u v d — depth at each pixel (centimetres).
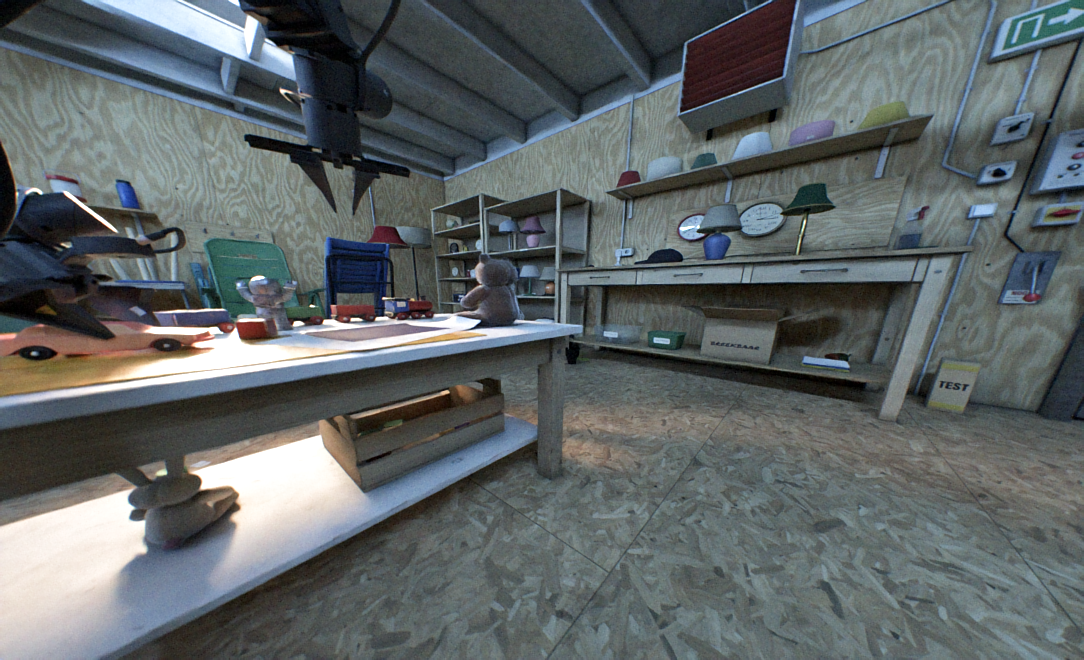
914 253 108.0
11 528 49.2
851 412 131.2
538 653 42.9
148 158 213.3
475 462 69.1
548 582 53.4
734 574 55.2
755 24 141.3
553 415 77.7
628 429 113.4
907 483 82.1
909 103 138.6
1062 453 98.3
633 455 95.3
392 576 54.4
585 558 58.3
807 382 175.2
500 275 67.3
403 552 59.4
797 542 62.4
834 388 164.4
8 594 38.6
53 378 27.1
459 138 292.8
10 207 18.6
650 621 47.2
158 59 194.4
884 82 142.0
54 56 182.1
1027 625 47.0
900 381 118.2
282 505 54.8
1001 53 118.9
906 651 43.5
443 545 61.1
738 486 80.4
